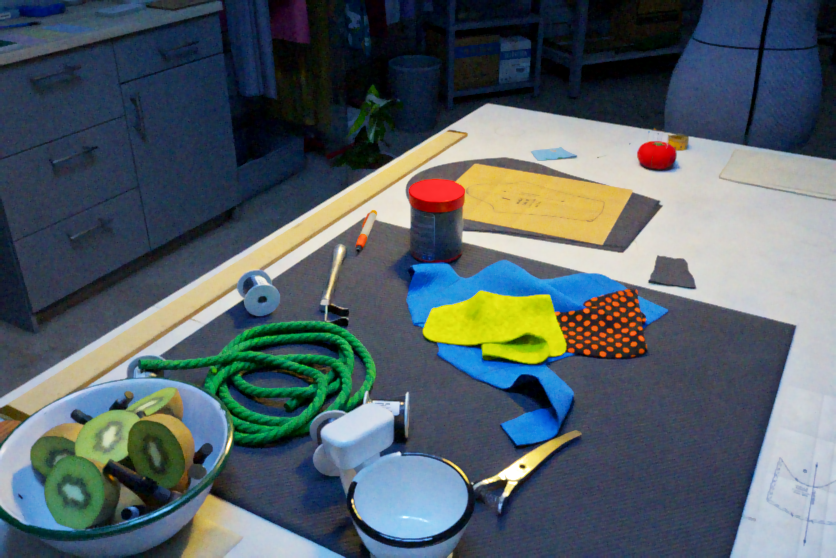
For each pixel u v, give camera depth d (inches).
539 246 44.97
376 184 52.12
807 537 26.44
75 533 22.81
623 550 25.95
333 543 26.16
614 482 28.65
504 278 39.98
